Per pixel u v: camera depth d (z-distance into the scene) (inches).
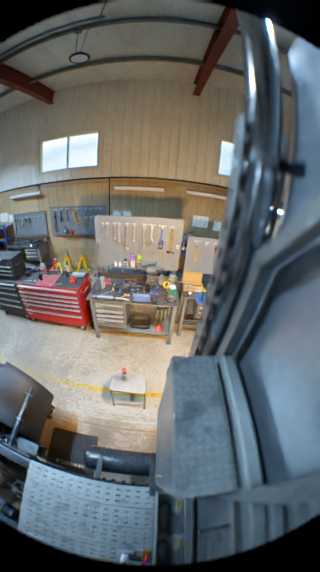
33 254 176.35
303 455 7.70
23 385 50.29
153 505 20.30
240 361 26.80
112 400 78.33
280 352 17.26
